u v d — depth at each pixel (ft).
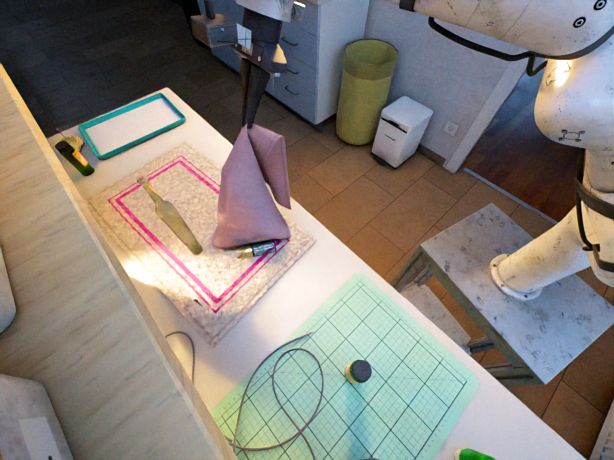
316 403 1.535
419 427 1.476
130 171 2.500
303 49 5.570
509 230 2.550
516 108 7.706
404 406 1.527
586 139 1.009
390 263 5.161
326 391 1.566
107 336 0.567
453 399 1.544
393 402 1.537
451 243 2.478
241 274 1.944
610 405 3.938
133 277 1.949
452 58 4.983
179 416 0.493
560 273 1.837
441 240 2.494
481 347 3.676
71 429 0.484
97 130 2.785
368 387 1.576
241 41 1.173
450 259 2.392
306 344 1.700
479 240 2.494
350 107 6.024
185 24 10.595
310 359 1.655
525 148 6.832
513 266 2.114
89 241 0.688
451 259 2.392
